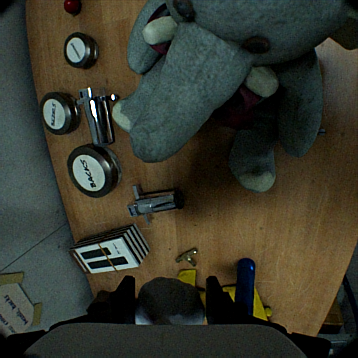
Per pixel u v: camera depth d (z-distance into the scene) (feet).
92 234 1.383
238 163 0.780
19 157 1.091
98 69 0.957
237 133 0.795
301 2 0.220
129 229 1.166
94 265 1.251
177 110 0.355
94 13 0.865
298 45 0.282
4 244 1.015
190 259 1.160
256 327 0.259
